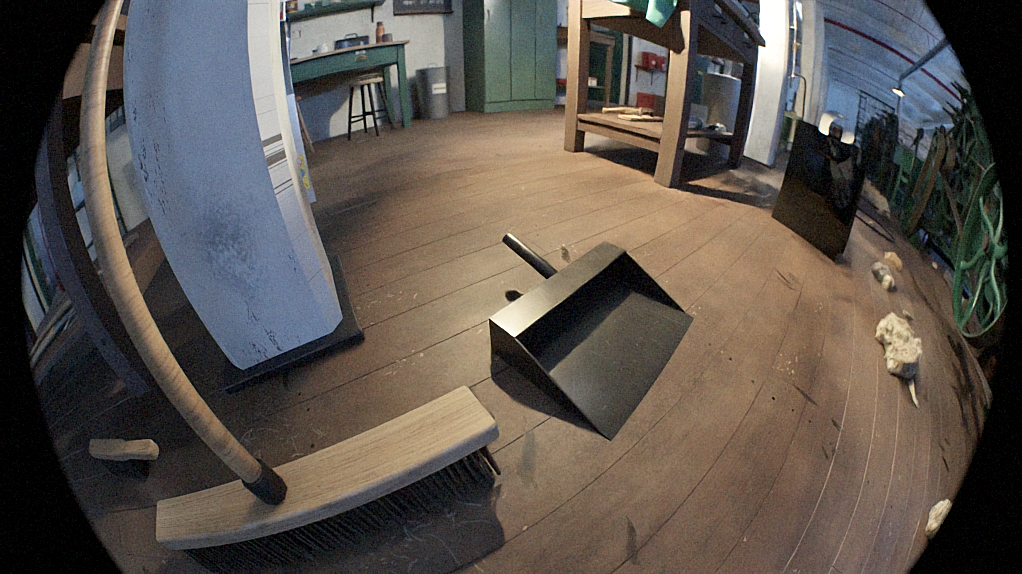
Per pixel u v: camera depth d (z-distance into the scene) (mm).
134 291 81
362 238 749
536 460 322
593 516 261
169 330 427
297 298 388
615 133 1186
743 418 337
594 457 321
